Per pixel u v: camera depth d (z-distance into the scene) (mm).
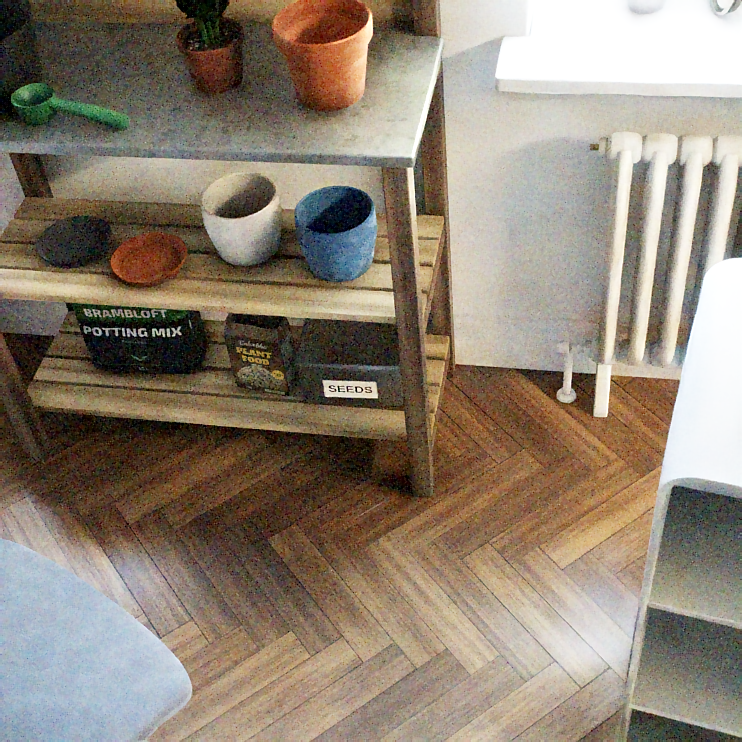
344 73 1749
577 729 1954
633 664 1528
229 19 1865
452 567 2205
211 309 2099
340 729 1990
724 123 2029
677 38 1923
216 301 2097
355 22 1794
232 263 2159
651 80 1842
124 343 2384
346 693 2037
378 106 1802
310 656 2096
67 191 2432
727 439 1250
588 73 1871
